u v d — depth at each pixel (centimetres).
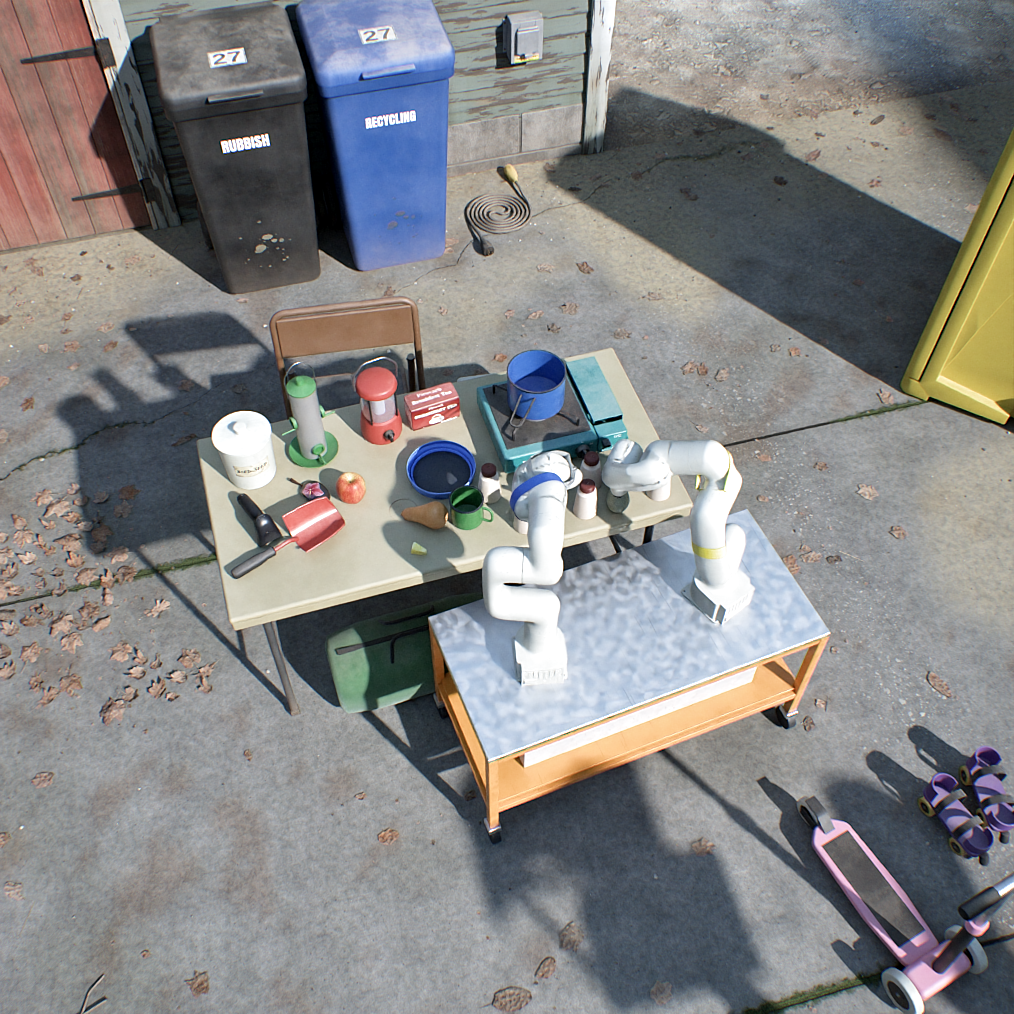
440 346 422.0
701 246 455.7
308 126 449.8
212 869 301.4
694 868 300.3
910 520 370.2
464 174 486.2
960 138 498.8
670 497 286.3
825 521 370.3
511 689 275.4
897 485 379.3
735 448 390.0
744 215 467.5
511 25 430.3
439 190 421.2
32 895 297.6
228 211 403.2
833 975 283.3
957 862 300.6
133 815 310.9
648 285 441.7
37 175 434.3
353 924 292.2
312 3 390.0
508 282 443.5
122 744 324.0
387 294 439.6
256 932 291.2
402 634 313.2
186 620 349.4
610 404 294.1
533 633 265.0
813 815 301.2
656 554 299.7
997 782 307.7
